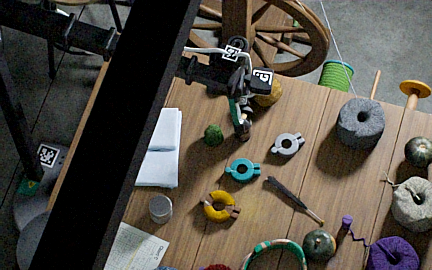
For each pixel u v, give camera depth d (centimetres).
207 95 279.1
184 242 263.2
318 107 277.5
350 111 269.2
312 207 266.6
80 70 366.7
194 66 233.9
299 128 275.2
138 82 108.4
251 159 271.8
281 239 258.4
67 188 103.9
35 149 319.8
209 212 263.9
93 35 236.7
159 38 110.4
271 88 248.2
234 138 274.3
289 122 275.9
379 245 255.1
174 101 278.5
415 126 275.2
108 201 103.4
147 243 263.0
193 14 115.8
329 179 269.5
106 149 105.5
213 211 263.9
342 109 269.7
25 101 362.2
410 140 268.1
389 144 273.2
